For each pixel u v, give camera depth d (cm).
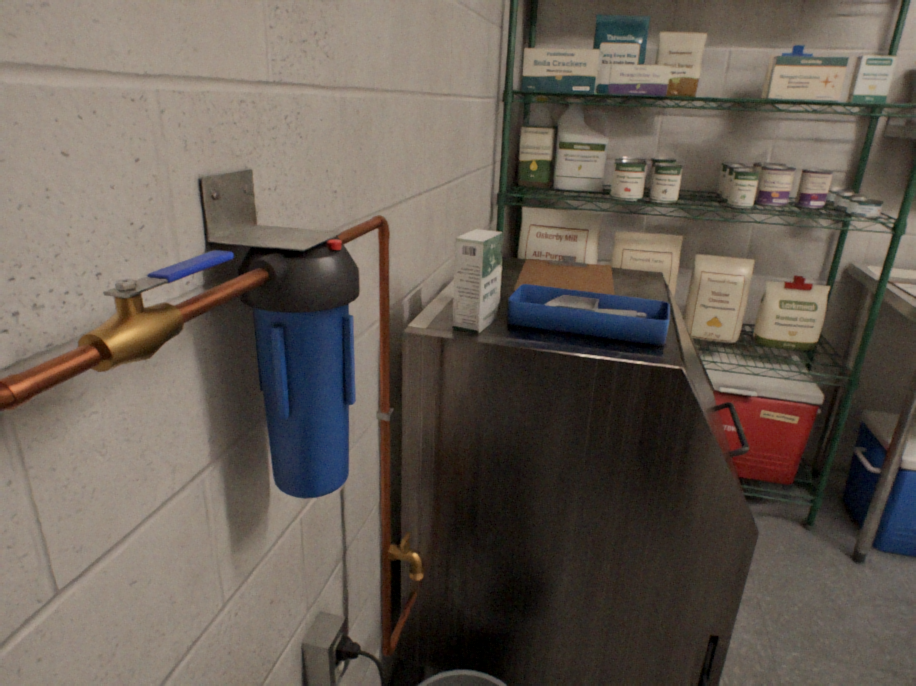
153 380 58.1
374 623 137.4
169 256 58.1
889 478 191.1
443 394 116.4
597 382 107.8
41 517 47.8
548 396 111.1
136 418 56.6
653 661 126.0
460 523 126.0
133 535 58.1
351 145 94.3
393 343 125.8
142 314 43.0
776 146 221.9
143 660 61.8
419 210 131.6
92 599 54.1
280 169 75.3
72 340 48.6
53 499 48.7
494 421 115.7
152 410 58.5
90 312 49.9
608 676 130.4
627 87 189.6
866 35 204.1
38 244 44.6
